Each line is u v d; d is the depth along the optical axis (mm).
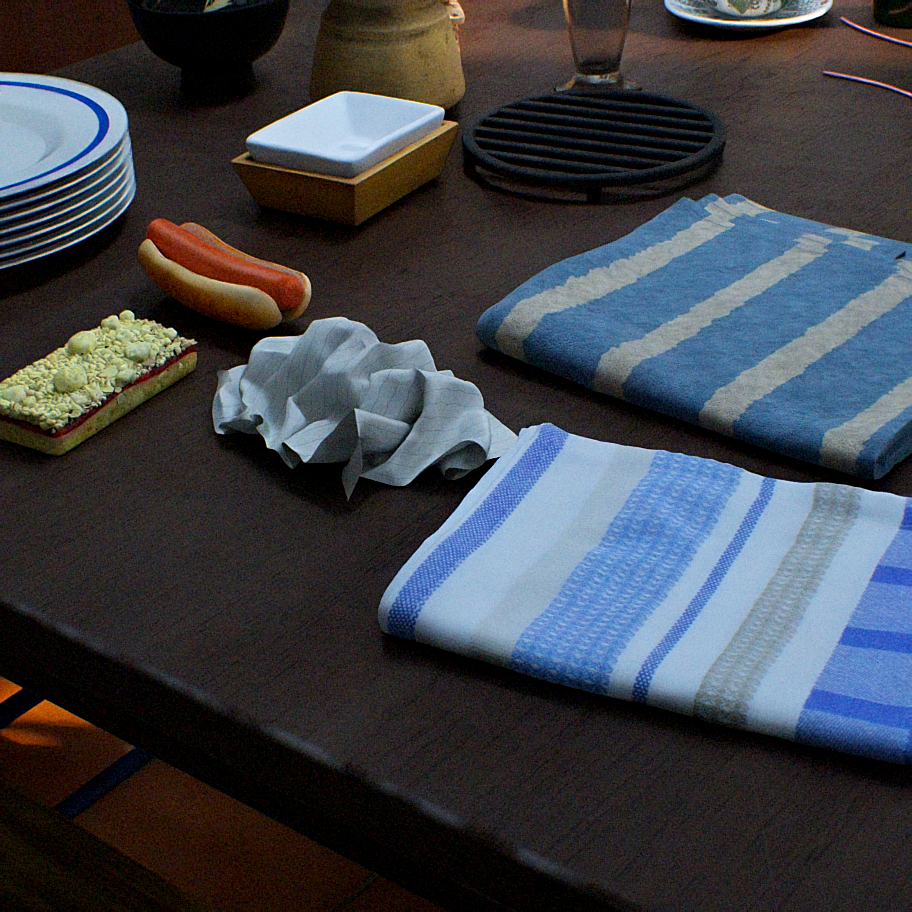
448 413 912
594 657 738
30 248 1102
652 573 791
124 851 1794
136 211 1218
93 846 1126
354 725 731
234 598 813
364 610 801
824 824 669
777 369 946
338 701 745
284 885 1743
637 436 926
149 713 780
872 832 665
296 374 937
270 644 781
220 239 1171
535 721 728
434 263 1125
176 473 912
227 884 1747
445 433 909
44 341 1050
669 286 1038
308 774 724
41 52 3126
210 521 871
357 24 1296
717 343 973
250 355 962
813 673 723
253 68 1441
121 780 1625
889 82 1385
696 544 809
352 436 889
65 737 1954
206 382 997
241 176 1196
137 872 1104
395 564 832
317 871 1758
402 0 1294
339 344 933
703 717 717
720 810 678
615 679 731
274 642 782
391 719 733
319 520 868
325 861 1770
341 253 1144
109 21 3225
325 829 836
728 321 996
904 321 996
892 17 1503
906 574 775
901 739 688
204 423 956
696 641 751
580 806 683
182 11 1362
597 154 1227
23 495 899
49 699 946
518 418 948
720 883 645
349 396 911
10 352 1039
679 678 725
